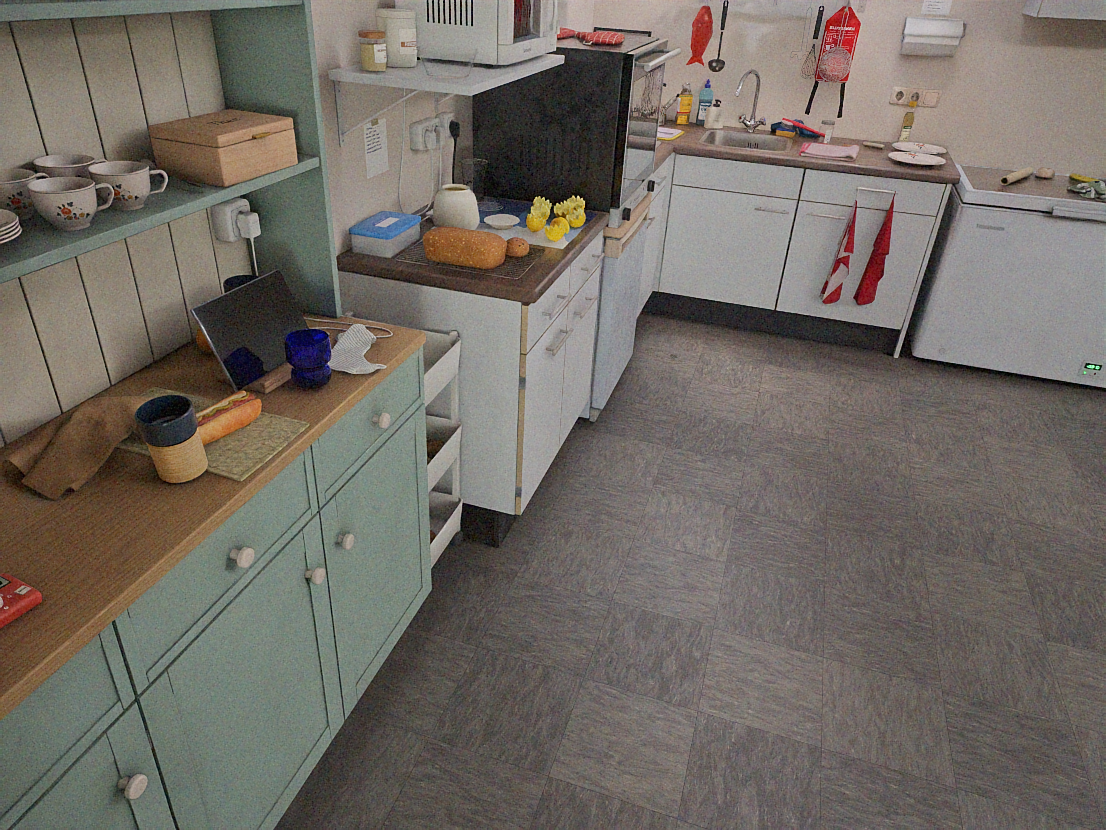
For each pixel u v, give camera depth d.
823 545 2.624
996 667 2.205
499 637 2.202
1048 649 2.275
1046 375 3.707
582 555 2.518
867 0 3.751
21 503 1.203
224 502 1.227
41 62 1.261
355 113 2.172
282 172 1.547
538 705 2.012
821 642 2.248
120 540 1.141
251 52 1.591
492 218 2.507
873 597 2.420
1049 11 3.306
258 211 1.766
